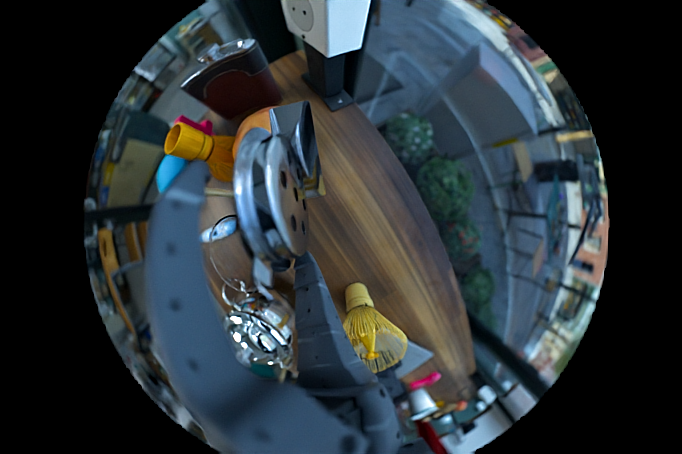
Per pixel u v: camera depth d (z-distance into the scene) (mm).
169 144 71
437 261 209
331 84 146
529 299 1559
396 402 142
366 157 188
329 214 193
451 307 223
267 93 139
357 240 198
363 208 194
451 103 584
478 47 247
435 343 233
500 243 1281
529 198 1021
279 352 129
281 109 67
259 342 115
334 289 204
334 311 66
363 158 187
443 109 665
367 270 204
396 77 1028
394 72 1019
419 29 900
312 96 173
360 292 179
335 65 115
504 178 1199
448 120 721
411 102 1067
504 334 1592
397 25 891
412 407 207
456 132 769
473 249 656
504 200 1227
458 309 225
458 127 717
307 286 71
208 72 65
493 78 265
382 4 763
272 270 54
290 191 61
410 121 588
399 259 205
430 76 1032
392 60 997
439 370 253
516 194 1179
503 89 272
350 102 175
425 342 230
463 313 228
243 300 147
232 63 71
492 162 1169
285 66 161
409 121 589
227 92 110
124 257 952
